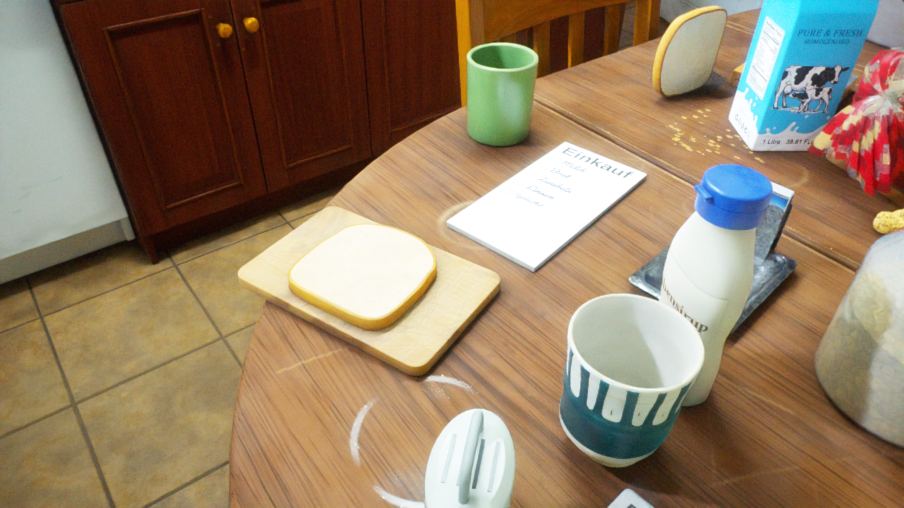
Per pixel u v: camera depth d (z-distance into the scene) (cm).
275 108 170.8
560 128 80.1
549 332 53.3
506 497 33.2
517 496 42.0
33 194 152.3
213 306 163.4
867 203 68.1
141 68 146.0
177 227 179.0
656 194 69.0
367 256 56.9
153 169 160.0
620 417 38.2
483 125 75.0
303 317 53.9
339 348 51.8
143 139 154.6
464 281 56.3
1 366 147.7
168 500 122.7
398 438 45.3
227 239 184.5
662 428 39.2
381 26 177.8
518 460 44.0
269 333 53.0
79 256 178.1
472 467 31.8
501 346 52.0
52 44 139.1
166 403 140.1
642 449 40.3
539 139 78.0
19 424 135.6
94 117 155.5
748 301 54.8
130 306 163.2
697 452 44.6
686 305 42.8
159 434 134.0
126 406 139.4
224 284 169.8
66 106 146.9
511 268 59.5
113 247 181.3
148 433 134.2
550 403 47.7
